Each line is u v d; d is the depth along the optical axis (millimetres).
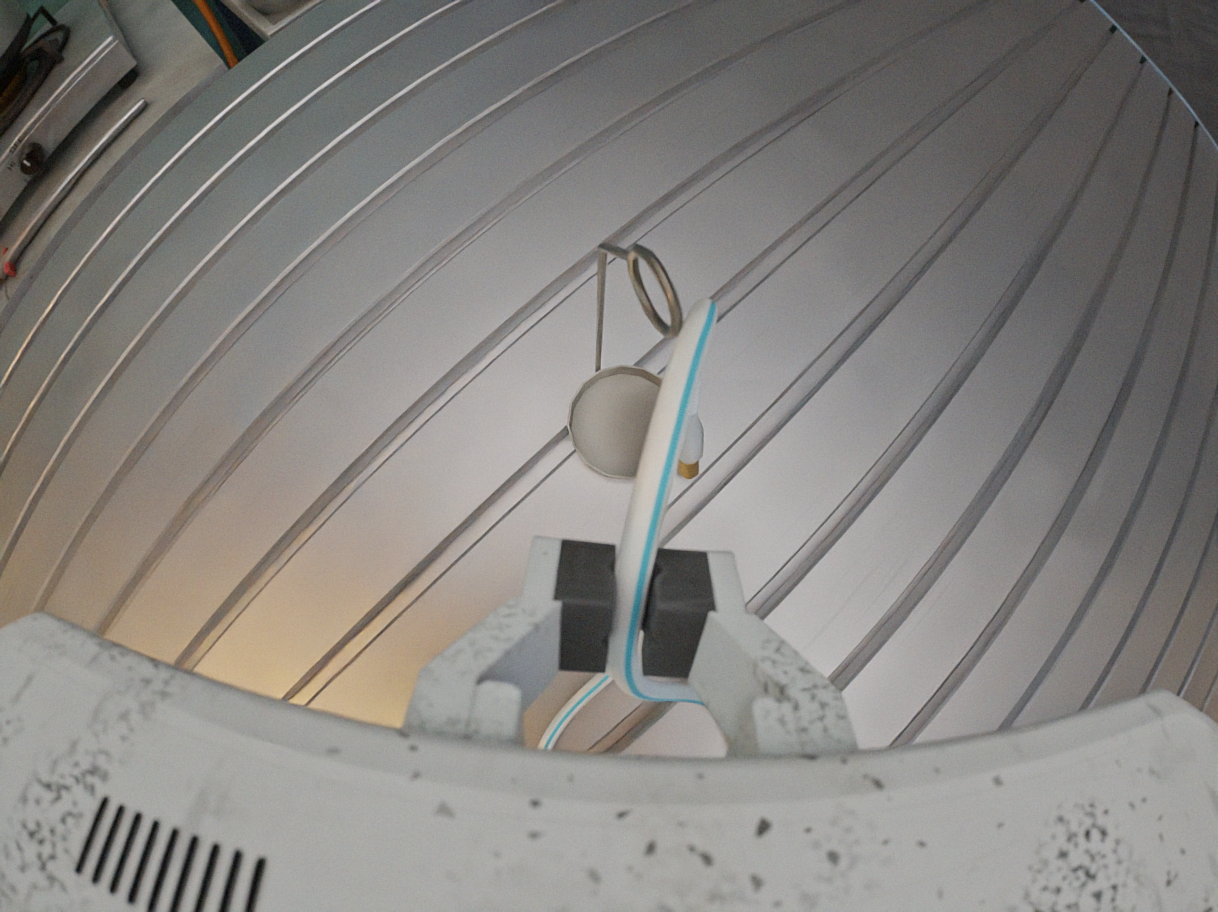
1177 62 284
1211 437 246
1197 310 271
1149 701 52
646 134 251
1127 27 311
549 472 228
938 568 230
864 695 217
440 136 248
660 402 89
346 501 221
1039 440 237
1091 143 276
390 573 218
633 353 234
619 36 264
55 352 225
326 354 234
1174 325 257
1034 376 242
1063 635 231
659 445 87
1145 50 312
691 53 262
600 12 265
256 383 227
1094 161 286
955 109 282
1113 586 228
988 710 217
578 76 256
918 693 218
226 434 223
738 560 224
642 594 91
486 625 75
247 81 254
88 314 229
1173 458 242
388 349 231
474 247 239
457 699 62
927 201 254
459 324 234
